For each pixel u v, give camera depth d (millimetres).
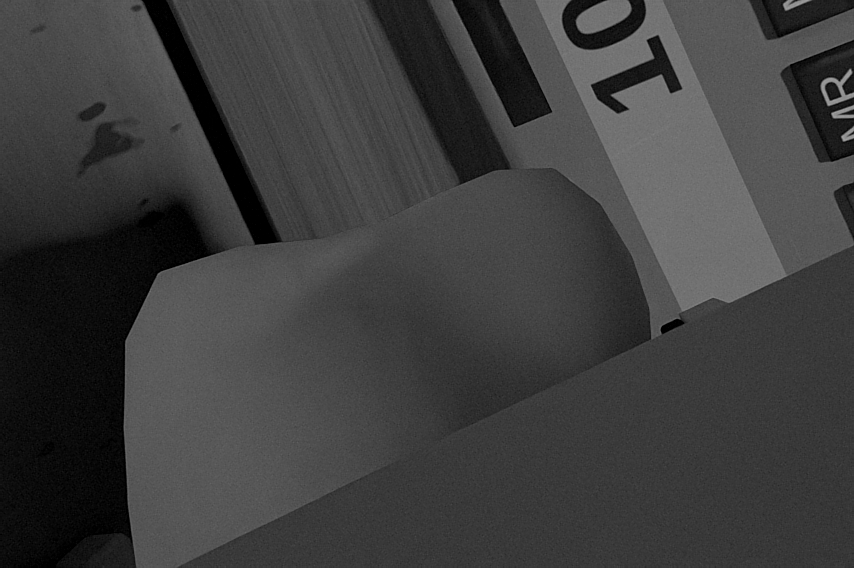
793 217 225
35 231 282
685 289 239
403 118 275
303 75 282
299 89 284
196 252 319
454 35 237
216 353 99
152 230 308
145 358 105
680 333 54
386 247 111
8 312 274
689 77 222
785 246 228
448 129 271
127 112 308
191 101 325
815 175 220
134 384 107
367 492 54
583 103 232
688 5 217
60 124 292
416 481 53
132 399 108
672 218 234
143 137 310
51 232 285
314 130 287
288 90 285
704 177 228
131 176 306
